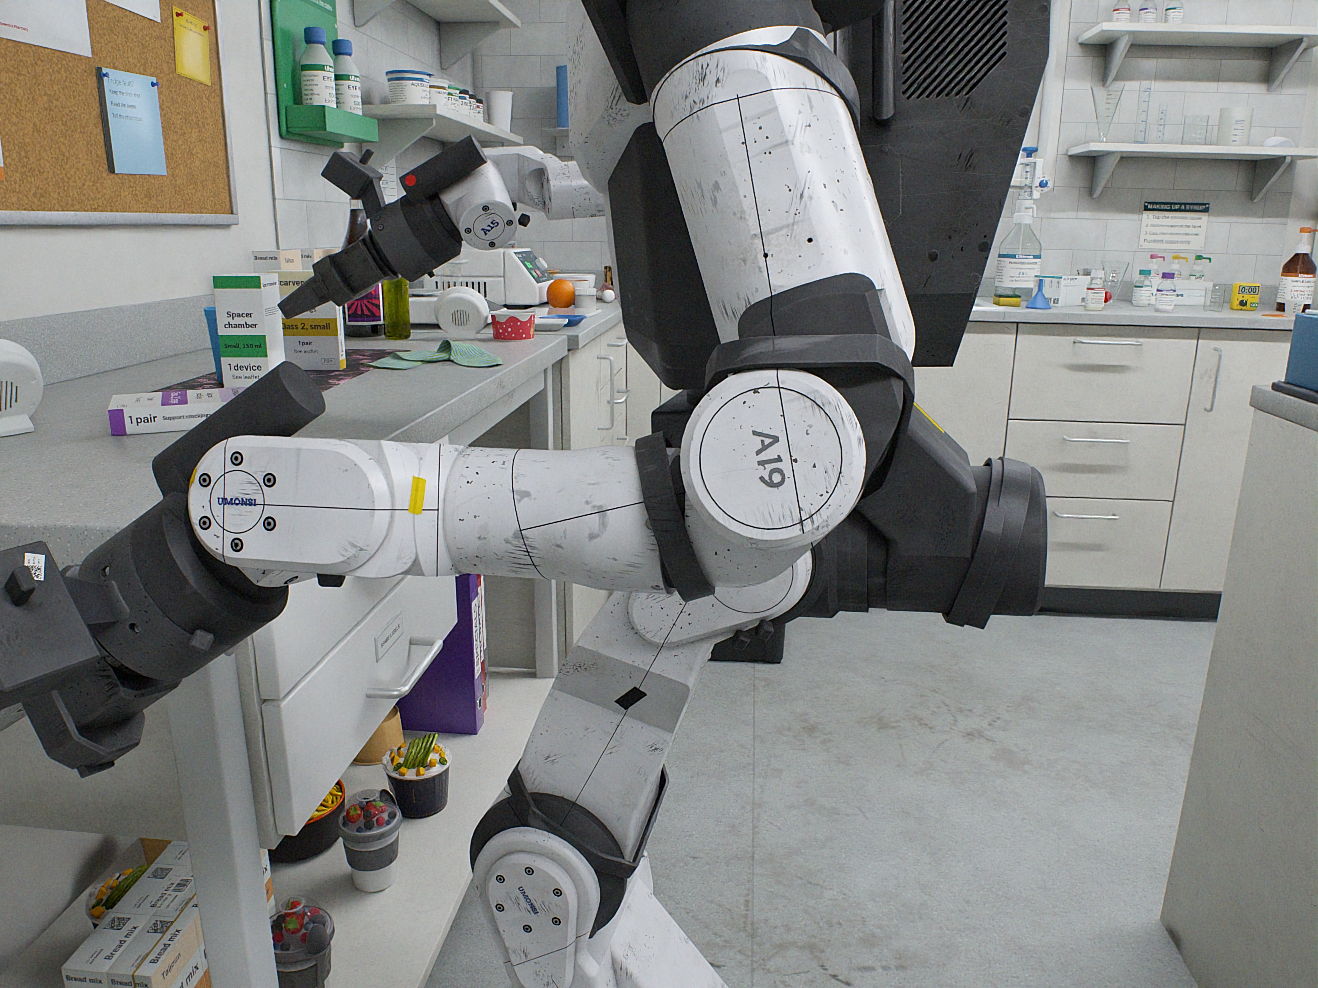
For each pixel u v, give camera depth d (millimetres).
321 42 1934
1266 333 2635
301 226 2036
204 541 469
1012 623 2894
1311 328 1281
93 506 729
